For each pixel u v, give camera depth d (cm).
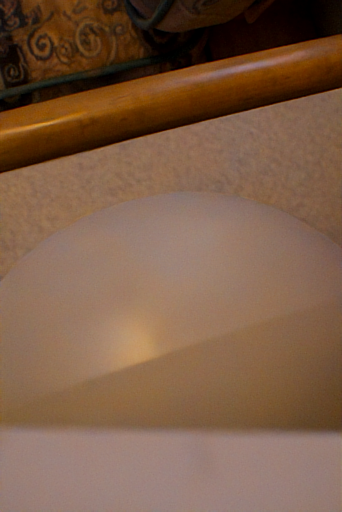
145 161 13.8
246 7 42.2
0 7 46.4
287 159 14.4
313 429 7.9
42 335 7.8
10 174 13.3
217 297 7.7
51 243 9.1
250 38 61.2
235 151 14.2
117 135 14.1
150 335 7.4
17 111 13.9
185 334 7.4
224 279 7.8
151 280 7.8
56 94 50.2
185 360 7.3
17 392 7.7
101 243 8.4
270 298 7.9
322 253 9.0
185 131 14.0
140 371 7.3
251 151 14.3
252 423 7.4
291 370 7.7
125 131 14.1
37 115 13.6
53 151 13.8
